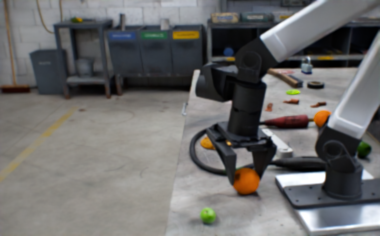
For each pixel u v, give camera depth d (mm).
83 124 3506
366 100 612
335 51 4008
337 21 584
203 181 794
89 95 4414
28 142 3123
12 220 2092
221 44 4443
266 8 4391
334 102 1298
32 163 2755
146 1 4356
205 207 702
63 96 4388
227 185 777
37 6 4066
